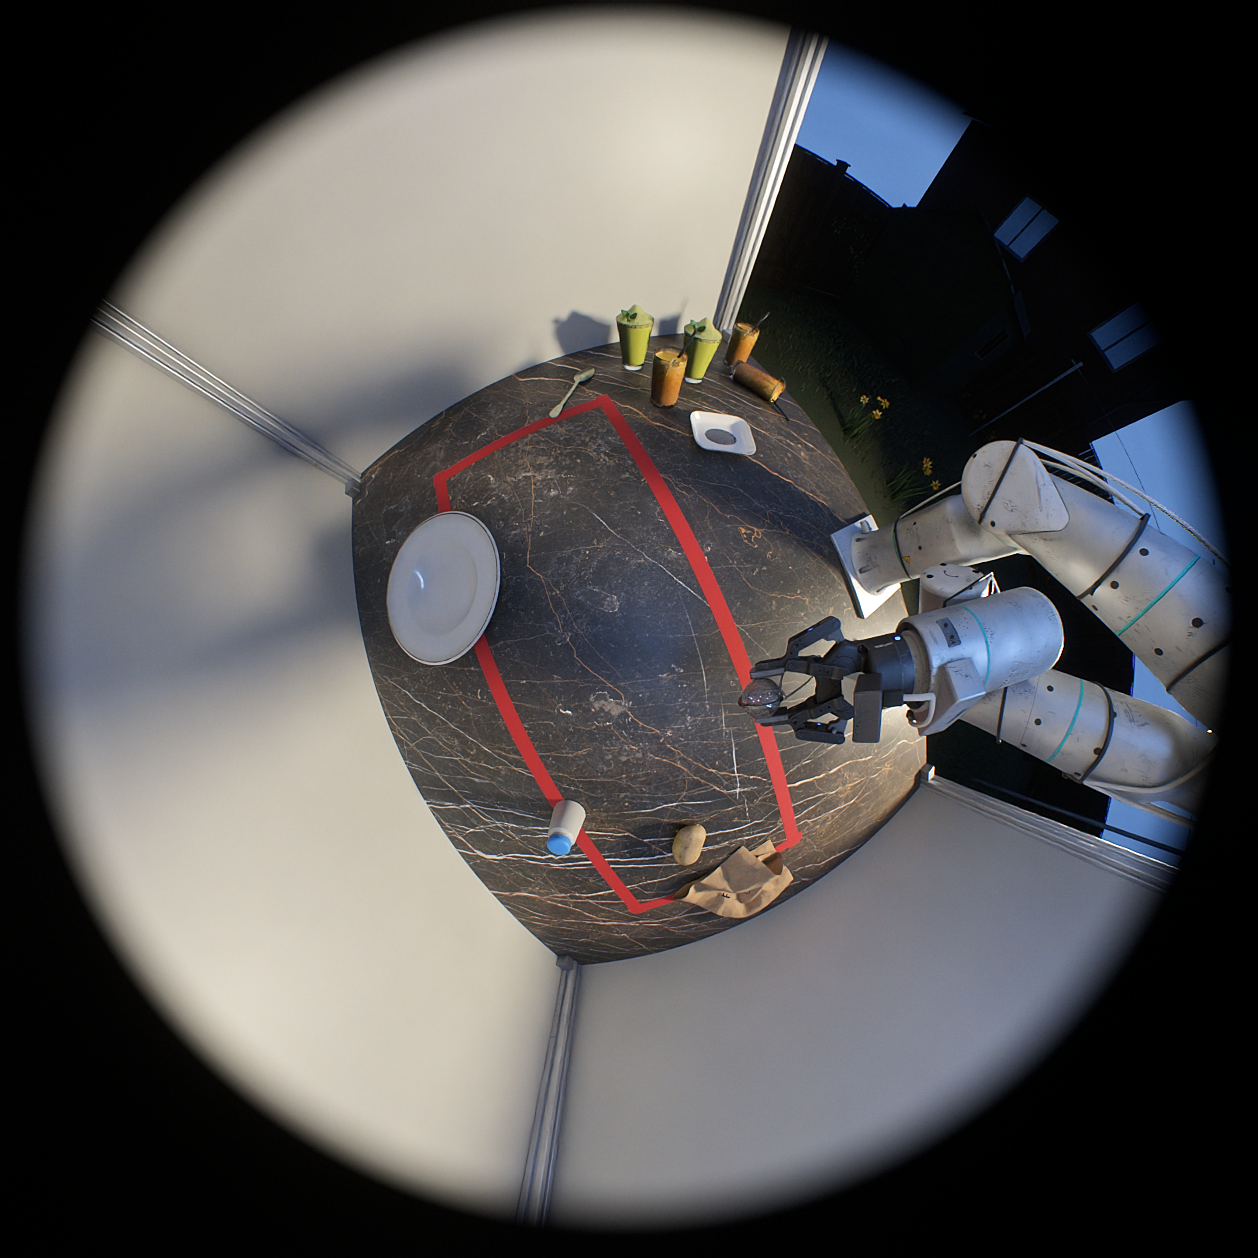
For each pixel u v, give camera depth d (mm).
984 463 101
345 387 251
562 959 358
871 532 413
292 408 186
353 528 473
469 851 410
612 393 497
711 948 342
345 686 352
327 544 378
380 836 259
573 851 416
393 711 436
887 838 361
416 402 422
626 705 443
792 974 183
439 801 421
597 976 323
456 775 428
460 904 301
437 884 295
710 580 460
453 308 250
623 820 424
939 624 133
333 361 183
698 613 456
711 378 506
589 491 473
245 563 159
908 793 412
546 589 458
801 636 224
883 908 201
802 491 478
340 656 363
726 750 436
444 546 435
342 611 400
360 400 307
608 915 396
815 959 190
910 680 146
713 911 371
